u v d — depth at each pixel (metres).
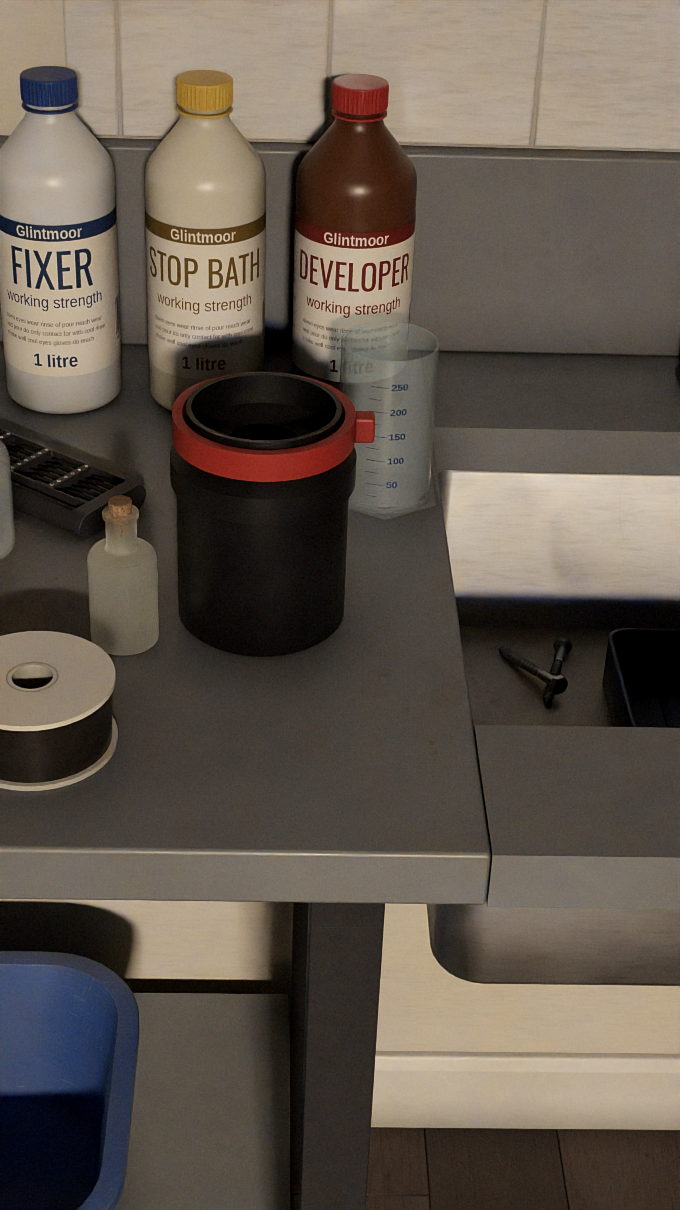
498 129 1.332
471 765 0.969
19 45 1.299
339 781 0.954
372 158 1.213
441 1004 1.826
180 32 1.290
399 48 1.299
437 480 1.237
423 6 1.283
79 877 0.911
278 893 0.919
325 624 1.056
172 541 1.157
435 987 1.813
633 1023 1.845
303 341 1.287
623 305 1.392
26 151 1.207
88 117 1.323
